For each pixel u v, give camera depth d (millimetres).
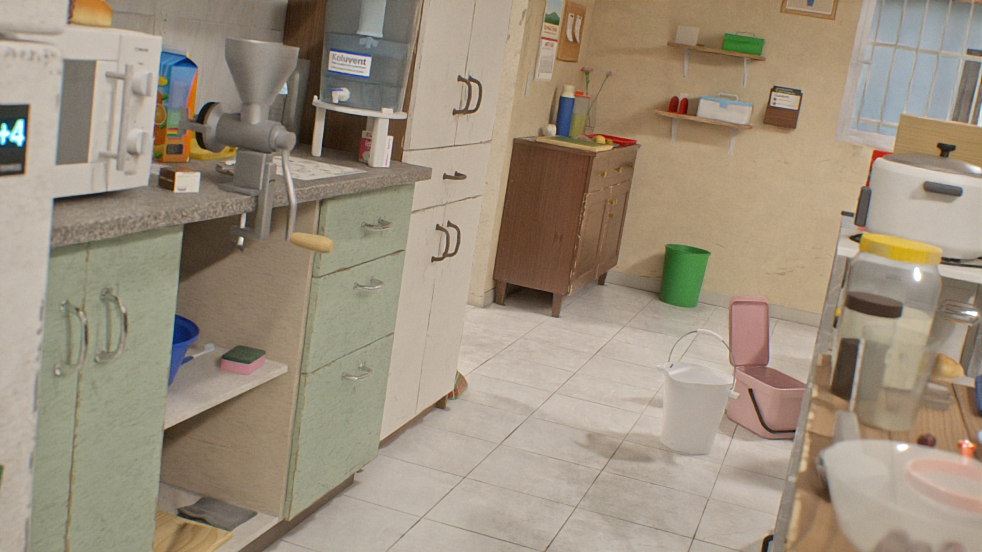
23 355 1222
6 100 1117
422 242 3164
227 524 2422
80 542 1769
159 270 1829
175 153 2236
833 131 5871
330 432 2655
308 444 2547
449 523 2874
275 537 2619
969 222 2060
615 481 3343
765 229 6053
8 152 1134
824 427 1345
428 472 3189
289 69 1956
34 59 1143
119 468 1834
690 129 6098
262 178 1991
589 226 5344
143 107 1778
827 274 5987
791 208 5995
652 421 3969
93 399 1727
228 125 1982
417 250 3139
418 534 2782
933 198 2057
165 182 1917
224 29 2709
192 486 2576
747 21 5924
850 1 5752
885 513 1090
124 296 1750
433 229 3229
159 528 2336
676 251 5939
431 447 3386
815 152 5915
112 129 1717
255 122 1974
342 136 2973
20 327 1208
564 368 4469
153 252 1802
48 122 1184
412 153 2952
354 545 2669
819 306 6024
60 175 1620
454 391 3844
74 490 1726
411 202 2851
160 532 2319
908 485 1182
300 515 2733
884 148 5806
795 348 5445
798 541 989
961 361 2390
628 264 6312
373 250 2678
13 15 1101
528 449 3498
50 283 1573
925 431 1393
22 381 1229
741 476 3550
